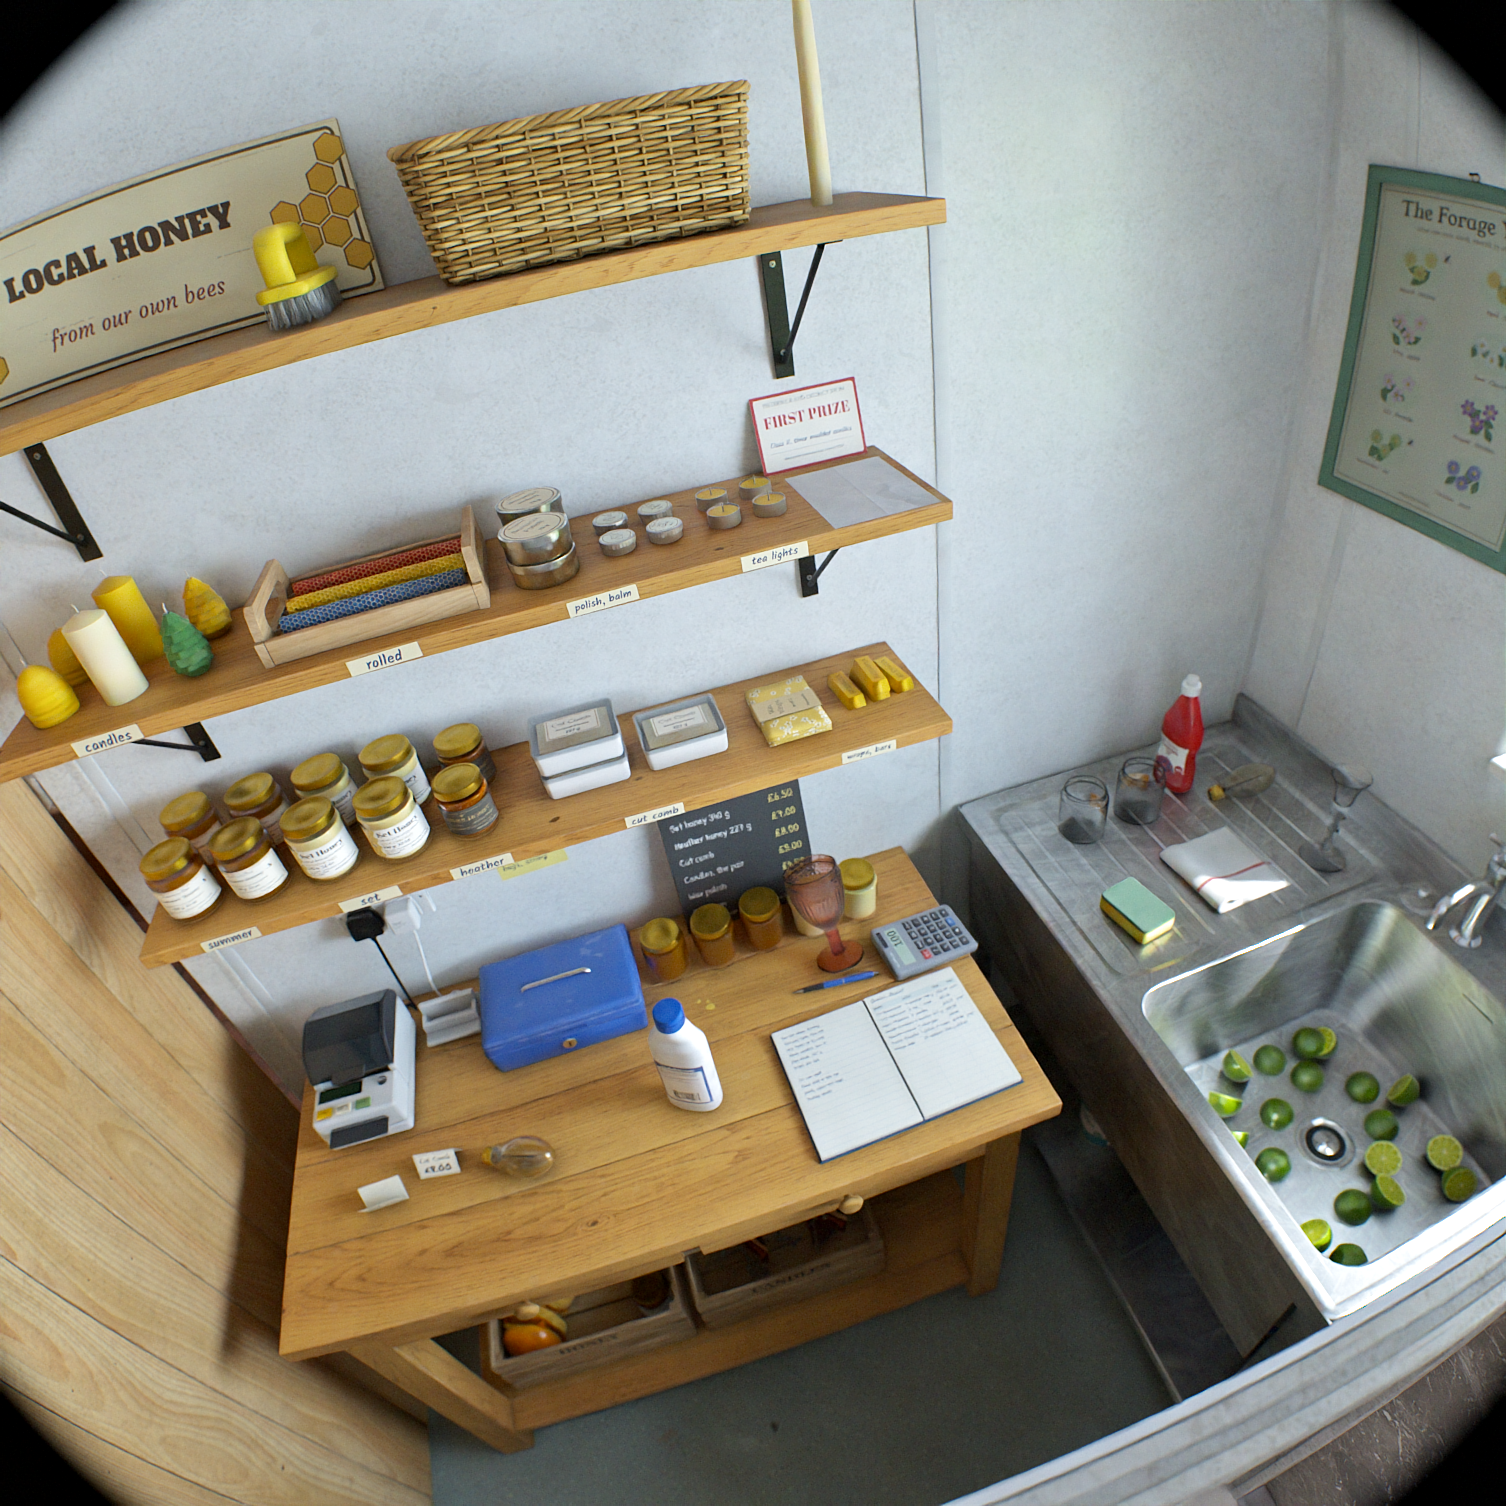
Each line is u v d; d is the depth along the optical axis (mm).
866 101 878
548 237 707
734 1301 1514
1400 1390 464
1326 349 1165
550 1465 1491
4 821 963
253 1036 1391
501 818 1087
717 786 1075
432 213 666
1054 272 1043
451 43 749
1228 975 1227
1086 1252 1674
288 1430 1113
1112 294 1079
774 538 919
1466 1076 1126
